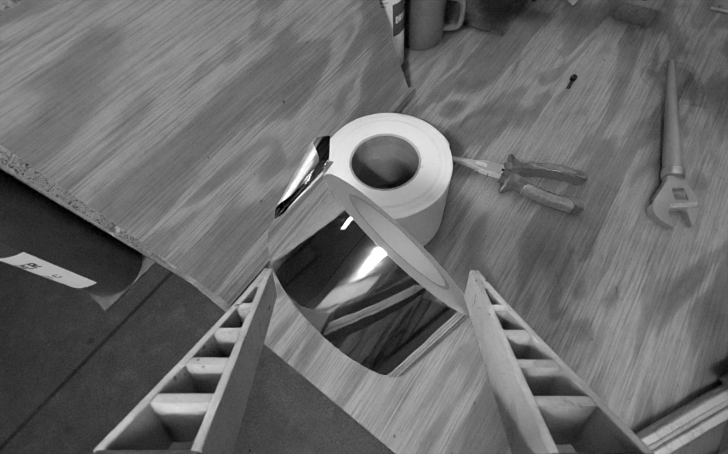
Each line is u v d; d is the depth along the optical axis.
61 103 0.281
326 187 0.162
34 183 0.333
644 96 0.541
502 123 0.542
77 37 0.277
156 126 0.334
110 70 0.298
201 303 1.407
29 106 0.269
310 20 0.419
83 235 0.439
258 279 0.156
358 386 0.385
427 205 0.364
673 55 0.576
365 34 0.485
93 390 1.286
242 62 0.375
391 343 0.150
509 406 0.118
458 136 0.538
